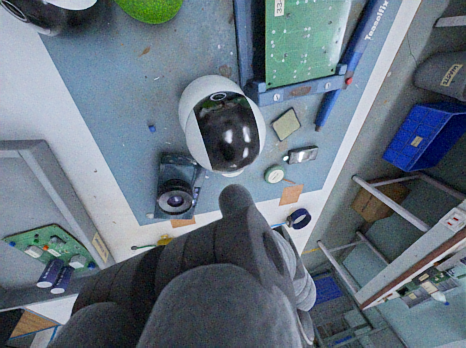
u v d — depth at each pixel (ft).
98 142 0.732
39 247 0.962
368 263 8.273
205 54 0.640
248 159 0.442
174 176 0.792
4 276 1.048
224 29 0.611
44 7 0.356
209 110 0.398
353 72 0.745
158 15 0.442
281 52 0.533
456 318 5.536
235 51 0.657
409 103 4.449
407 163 4.821
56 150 0.717
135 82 0.640
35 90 0.591
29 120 0.636
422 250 4.127
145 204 0.989
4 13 0.481
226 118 0.387
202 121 0.401
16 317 4.539
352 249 9.034
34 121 0.642
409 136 4.689
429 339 6.349
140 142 0.774
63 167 0.765
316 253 8.893
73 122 0.673
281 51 0.531
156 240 1.209
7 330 4.300
